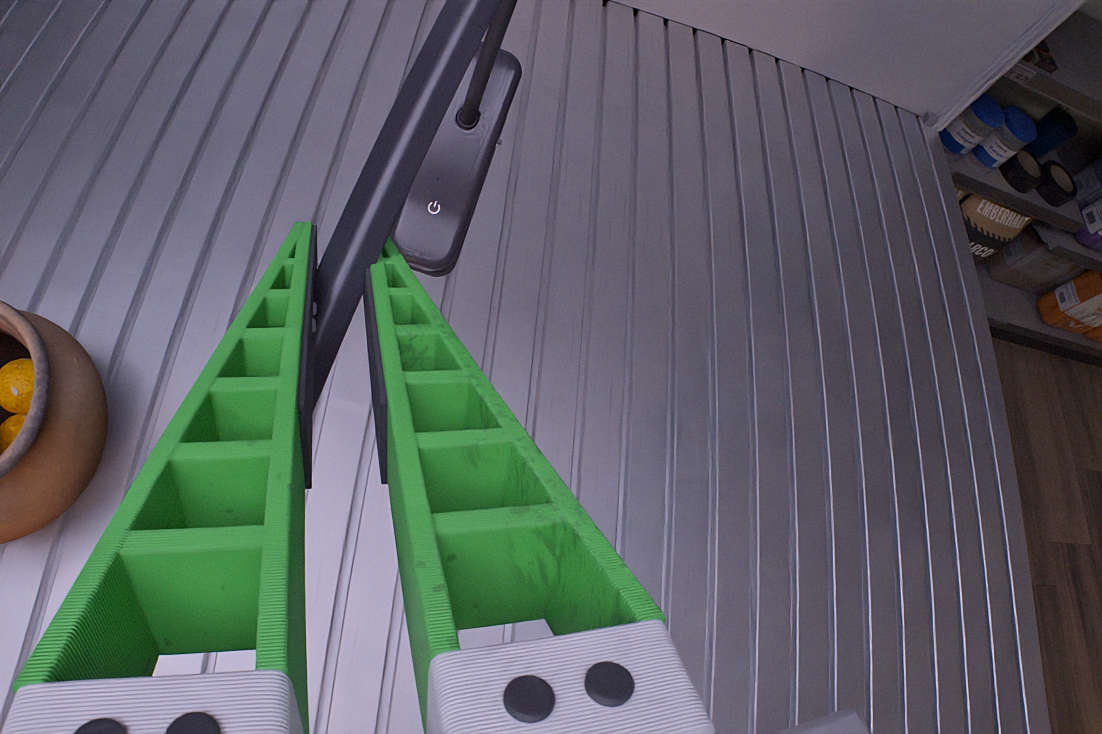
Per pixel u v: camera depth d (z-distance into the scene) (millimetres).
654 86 837
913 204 898
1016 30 818
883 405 741
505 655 55
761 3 859
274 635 54
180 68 664
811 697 577
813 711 572
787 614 604
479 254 668
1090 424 2048
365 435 575
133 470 510
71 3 662
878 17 845
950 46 865
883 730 581
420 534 67
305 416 87
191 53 676
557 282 679
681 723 51
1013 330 1922
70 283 547
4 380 434
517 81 333
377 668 499
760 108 886
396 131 127
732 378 690
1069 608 1713
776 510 644
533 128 753
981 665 637
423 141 127
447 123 331
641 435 637
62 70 632
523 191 713
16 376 437
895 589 656
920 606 645
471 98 306
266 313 112
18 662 428
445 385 94
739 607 595
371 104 708
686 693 54
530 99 770
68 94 617
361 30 749
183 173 618
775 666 581
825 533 649
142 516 64
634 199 763
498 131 337
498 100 331
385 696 502
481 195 697
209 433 85
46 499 387
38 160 581
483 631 531
